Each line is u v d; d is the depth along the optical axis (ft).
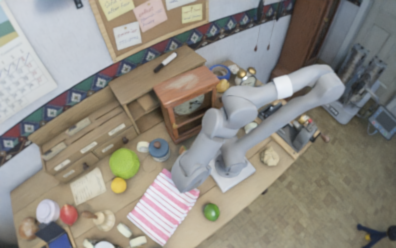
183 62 2.405
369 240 3.500
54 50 1.610
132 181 2.322
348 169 4.617
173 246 1.892
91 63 2.000
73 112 2.202
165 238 1.877
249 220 4.189
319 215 4.061
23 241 1.859
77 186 2.293
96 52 1.947
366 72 4.021
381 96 5.577
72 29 1.592
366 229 3.486
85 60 1.925
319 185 4.475
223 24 2.816
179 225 2.016
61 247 1.822
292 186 4.540
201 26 2.602
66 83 1.951
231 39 3.187
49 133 2.140
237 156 1.880
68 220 1.881
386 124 3.936
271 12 3.251
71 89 2.047
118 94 2.162
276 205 4.322
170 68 2.353
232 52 3.470
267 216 4.200
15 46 1.294
